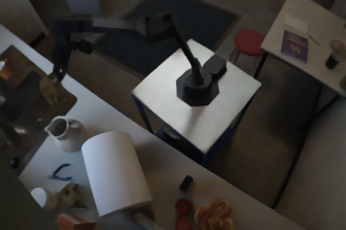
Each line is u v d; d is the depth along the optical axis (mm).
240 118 1344
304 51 1216
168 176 791
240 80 1001
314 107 1814
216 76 988
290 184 1422
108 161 633
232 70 1029
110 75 2137
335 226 642
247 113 1874
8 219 154
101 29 576
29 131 1077
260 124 1821
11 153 852
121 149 671
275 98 1925
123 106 1969
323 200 859
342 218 629
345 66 1183
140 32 598
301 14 1414
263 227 684
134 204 591
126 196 590
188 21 2425
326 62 1168
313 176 1125
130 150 700
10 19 1918
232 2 2581
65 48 599
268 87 1981
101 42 2357
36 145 866
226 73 1022
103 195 592
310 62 1201
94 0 2072
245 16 2446
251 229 685
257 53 1594
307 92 1937
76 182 792
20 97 1078
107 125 895
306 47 1231
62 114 928
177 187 771
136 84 2068
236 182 1620
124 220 724
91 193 771
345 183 750
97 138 666
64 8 2785
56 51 610
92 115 920
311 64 1194
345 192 713
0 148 865
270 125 1811
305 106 1872
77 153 846
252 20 2411
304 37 1300
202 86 900
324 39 1293
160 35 612
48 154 848
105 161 632
